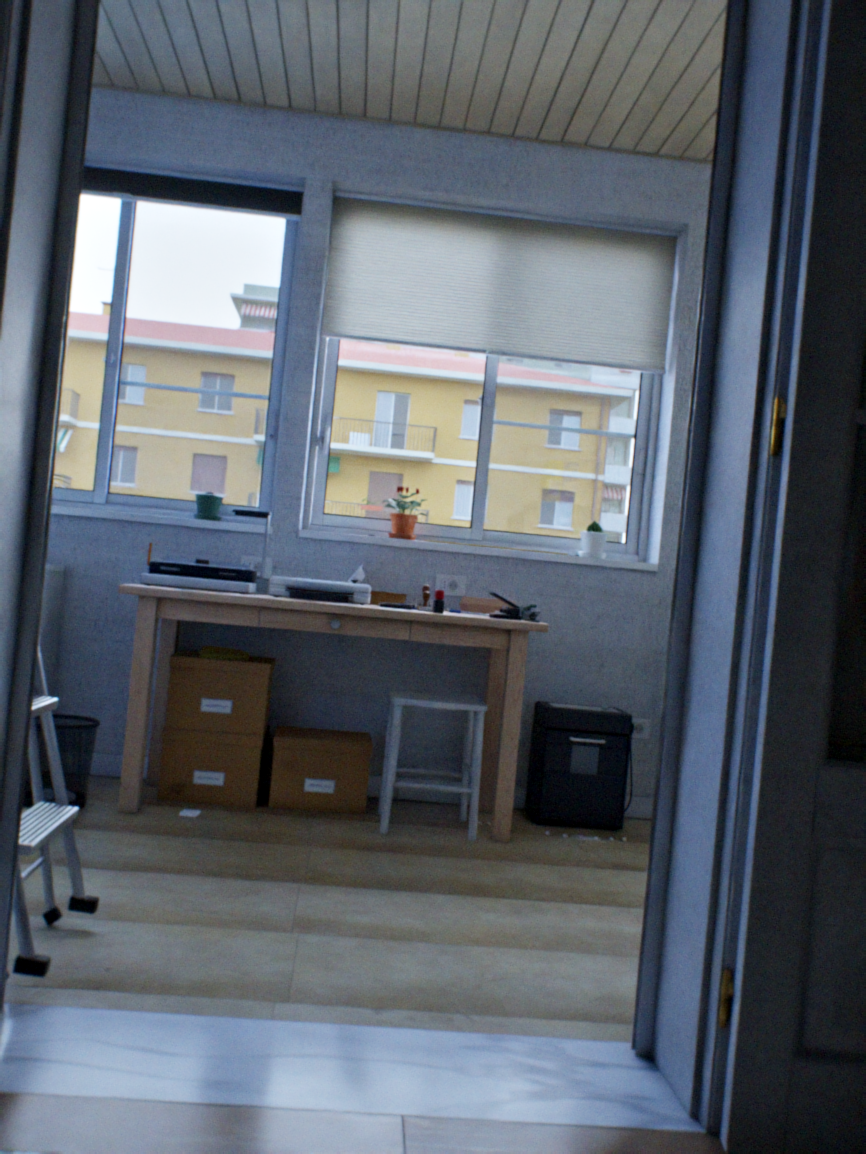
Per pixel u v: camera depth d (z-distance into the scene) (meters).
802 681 1.597
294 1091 1.679
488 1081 1.776
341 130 4.073
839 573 1.598
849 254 1.601
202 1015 1.933
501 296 4.221
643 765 4.156
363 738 3.857
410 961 2.314
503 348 4.226
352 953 2.330
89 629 4.004
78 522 4.001
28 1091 1.602
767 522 1.671
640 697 4.156
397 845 3.343
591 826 3.858
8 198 1.637
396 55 3.567
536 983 2.252
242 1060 1.769
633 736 4.144
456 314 4.203
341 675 4.072
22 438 1.786
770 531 1.670
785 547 1.601
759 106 1.831
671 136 3.981
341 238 4.184
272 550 4.053
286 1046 1.837
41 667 2.313
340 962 2.268
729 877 1.674
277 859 3.046
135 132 4.017
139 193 4.117
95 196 4.114
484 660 4.112
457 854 3.300
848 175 1.602
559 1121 1.662
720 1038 1.665
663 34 3.283
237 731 3.689
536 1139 1.600
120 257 4.193
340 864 3.055
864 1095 1.583
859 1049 1.594
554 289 4.239
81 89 1.861
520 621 3.478
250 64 3.725
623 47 3.381
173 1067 1.722
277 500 4.055
